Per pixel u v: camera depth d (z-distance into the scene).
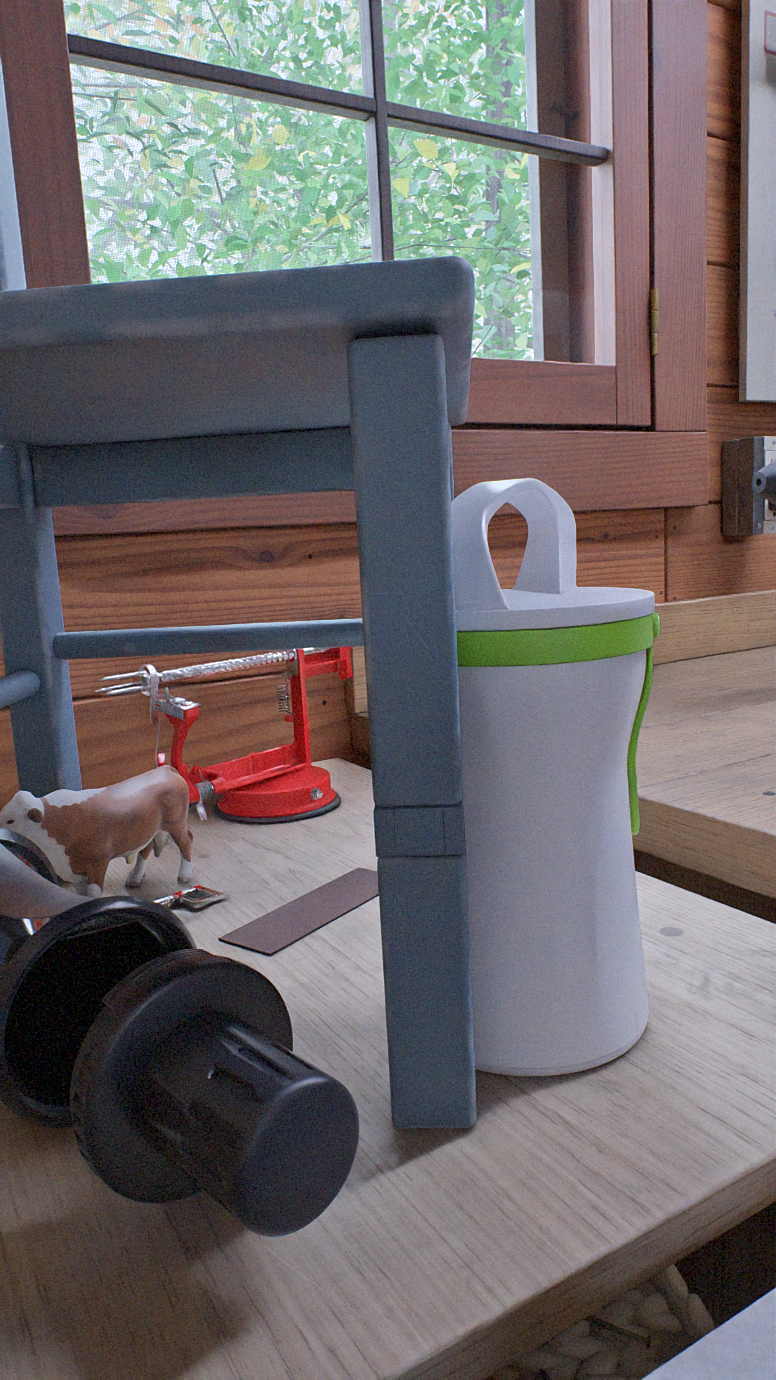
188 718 0.630
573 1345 0.538
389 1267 0.269
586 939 0.354
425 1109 0.327
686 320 1.058
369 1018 0.409
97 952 0.378
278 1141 0.246
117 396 0.386
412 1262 0.271
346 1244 0.279
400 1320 0.251
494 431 0.941
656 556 1.101
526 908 0.350
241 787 0.714
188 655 0.824
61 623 0.590
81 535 0.757
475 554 0.334
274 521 0.831
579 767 0.346
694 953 0.453
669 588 1.119
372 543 0.296
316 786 0.712
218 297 0.277
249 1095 0.251
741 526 1.125
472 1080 0.325
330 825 0.685
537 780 0.344
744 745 0.691
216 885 0.577
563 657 0.327
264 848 0.642
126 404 0.409
